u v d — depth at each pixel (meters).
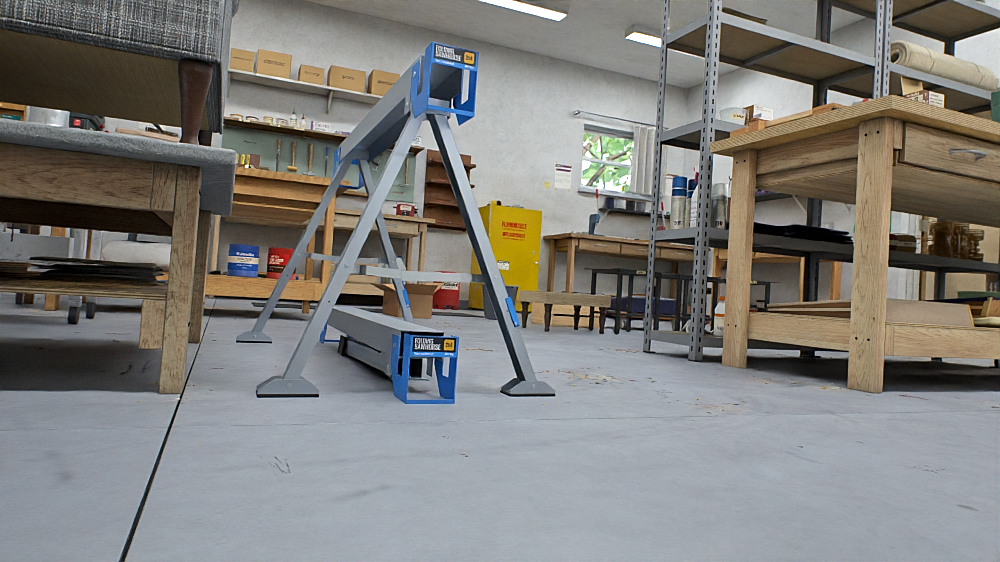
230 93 6.176
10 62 1.288
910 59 3.109
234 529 0.573
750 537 0.638
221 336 2.294
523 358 1.422
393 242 6.793
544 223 7.500
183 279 1.179
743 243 2.405
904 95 1.966
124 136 1.093
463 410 1.203
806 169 2.259
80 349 1.700
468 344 2.640
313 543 0.554
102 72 1.314
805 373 2.358
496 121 7.269
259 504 0.639
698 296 2.539
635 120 8.012
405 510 0.650
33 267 2.308
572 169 7.653
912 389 2.062
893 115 1.906
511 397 1.387
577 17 6.428
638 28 6.492
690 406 1.426
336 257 2.254
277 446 0.861
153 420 0.962
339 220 5.940
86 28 1.122
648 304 2.831
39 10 1.095
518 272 6.807
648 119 8.089
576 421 1.169
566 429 1.094
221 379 1.371
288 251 3.525
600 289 7.795
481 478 0.777
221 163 1.154
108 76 1.339
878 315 1.894
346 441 0.913
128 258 3.156
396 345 1.325
